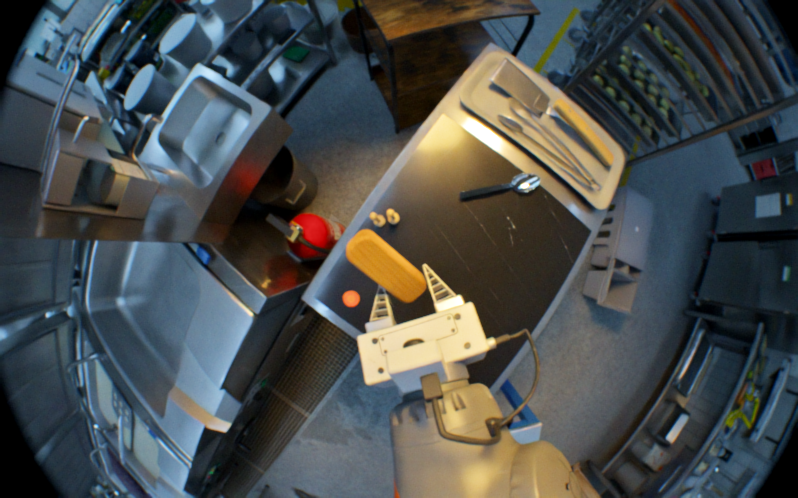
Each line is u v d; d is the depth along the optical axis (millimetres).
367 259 265
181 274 698
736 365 797
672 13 317
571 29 1346
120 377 489
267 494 1352
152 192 334
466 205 542
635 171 1411
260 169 679
